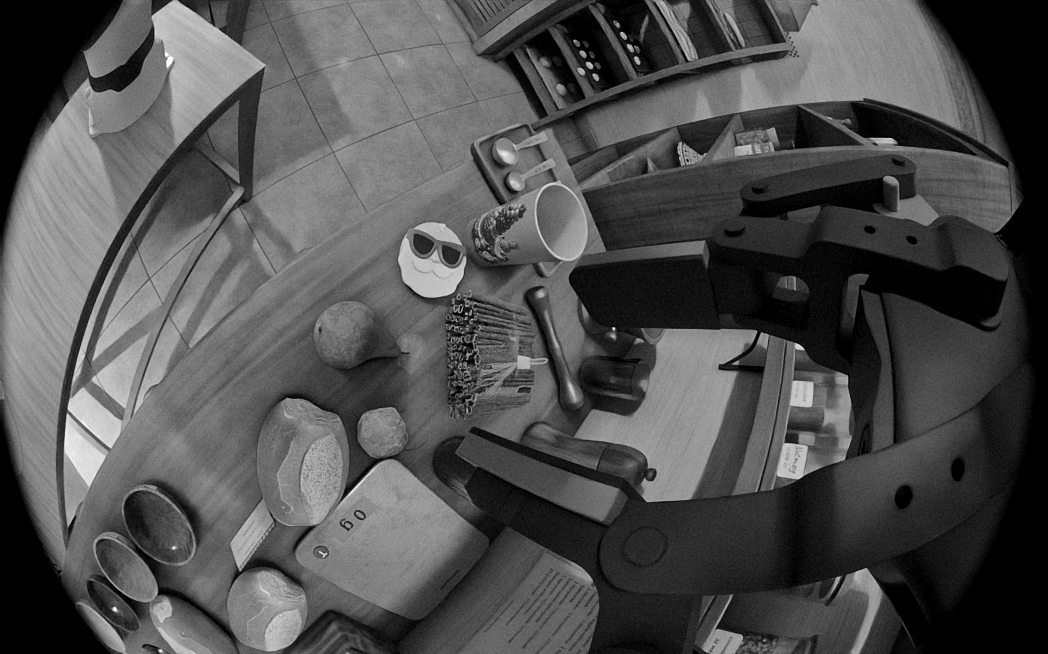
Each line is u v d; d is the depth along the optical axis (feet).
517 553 1.320
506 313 1.177
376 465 0.993
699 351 1.856
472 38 4.424
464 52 4.404
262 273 2.866
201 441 0.633
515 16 3.683
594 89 4.616
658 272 0.232
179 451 0.571
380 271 1.059
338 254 0.954
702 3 3.067
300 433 0.719
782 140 3.018
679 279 0.226
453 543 1.189
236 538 0.642
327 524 0.851
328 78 3.015
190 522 0.496
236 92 0.947
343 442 0.826
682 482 1.256
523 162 1.461
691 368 1.783
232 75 0.873
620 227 1.924
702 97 4.497
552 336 1.535
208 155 1.936
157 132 0.656
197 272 2.315
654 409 1.686
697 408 1.540
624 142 4.627
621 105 5.598
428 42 3.917
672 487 1.263
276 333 0.826
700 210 1.531
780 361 0.881
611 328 1.677
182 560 0.424
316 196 3.218
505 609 1.067
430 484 1.194
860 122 1.955
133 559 0.291
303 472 0.698
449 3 3.986
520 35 4.281
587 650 0.790
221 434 0.685
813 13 1.806
